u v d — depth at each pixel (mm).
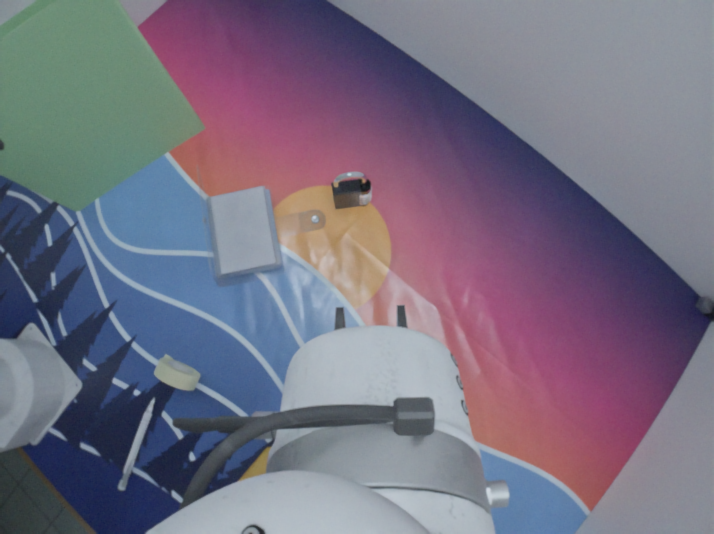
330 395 149
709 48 297
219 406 536
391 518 69
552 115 521
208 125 609
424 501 106
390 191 591
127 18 367
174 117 543
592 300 565
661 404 537
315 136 606
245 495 70
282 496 68
